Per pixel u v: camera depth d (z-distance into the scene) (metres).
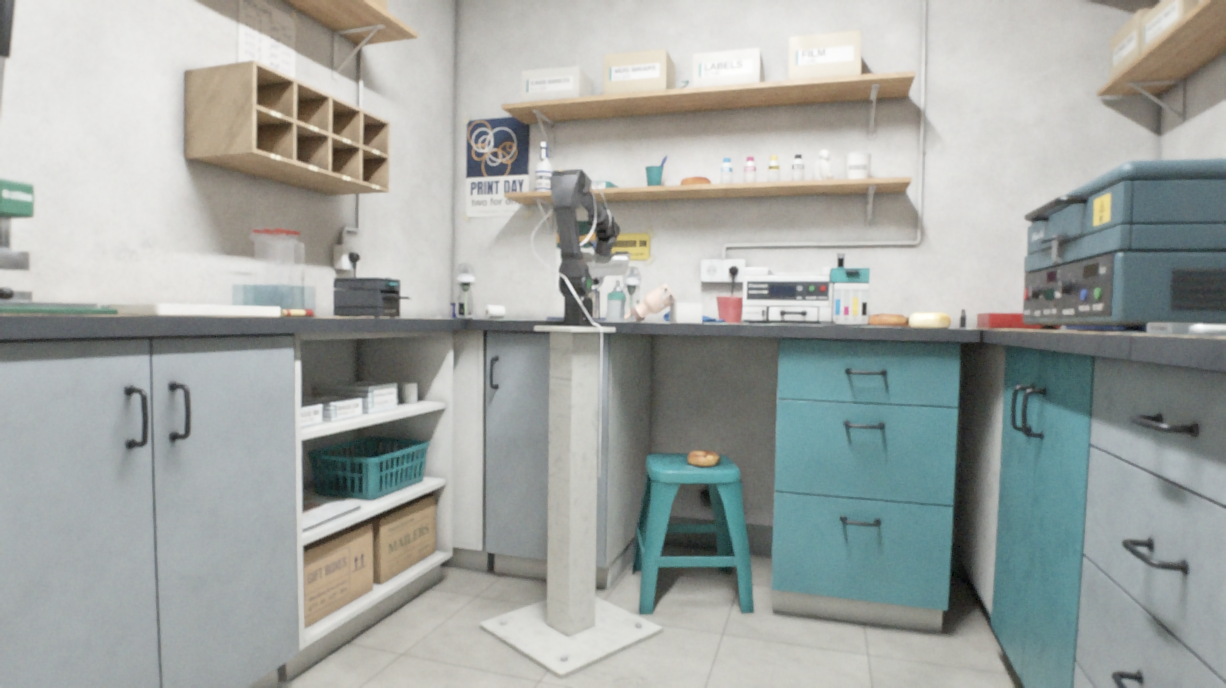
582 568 1.869
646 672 1.684
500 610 2.030
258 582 1.427
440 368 2.206
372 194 2.365
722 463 2.168
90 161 1.430
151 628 1.188
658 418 2.654
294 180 1.918
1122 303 1.132
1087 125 2.180
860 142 2.394
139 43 1.523
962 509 2.260
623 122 2.649
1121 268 1.131
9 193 1.058
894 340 1.883
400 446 2.220
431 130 2.705
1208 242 1.090
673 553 2.562
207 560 1.303
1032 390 1.410
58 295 1.377
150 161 1.565
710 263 2.526
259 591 1.430
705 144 2.558
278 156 1.657
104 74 1.449
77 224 1.409
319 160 1.842
